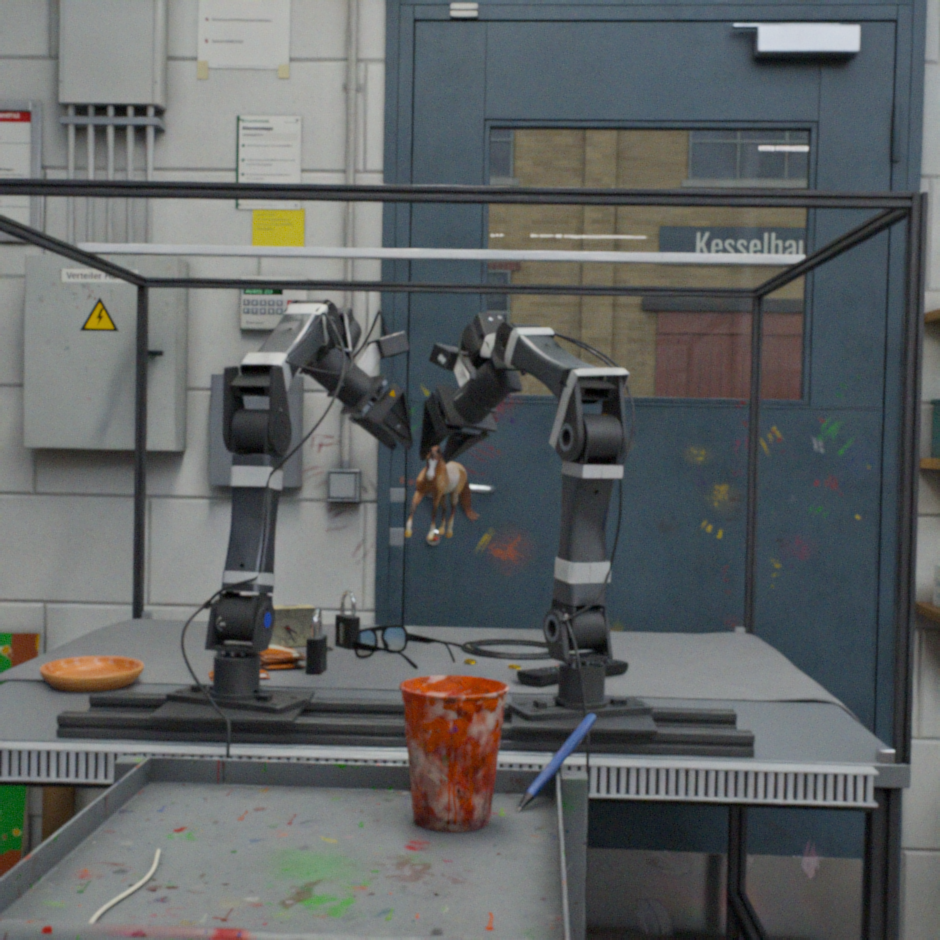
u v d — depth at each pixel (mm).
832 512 2879
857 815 2893
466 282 2910
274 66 2932
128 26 2883
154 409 2861
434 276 2914
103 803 1088
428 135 2906
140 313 2764
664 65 2874
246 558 1791
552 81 2889
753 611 2734
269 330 2950
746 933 2526
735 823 2721
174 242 2957
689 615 2902
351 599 2445
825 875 2899
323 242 2938
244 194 1680
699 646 2568
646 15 2874
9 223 2022
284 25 2929
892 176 2854
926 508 2879
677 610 2903
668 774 1653
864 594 2880
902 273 2858
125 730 1716
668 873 2918
